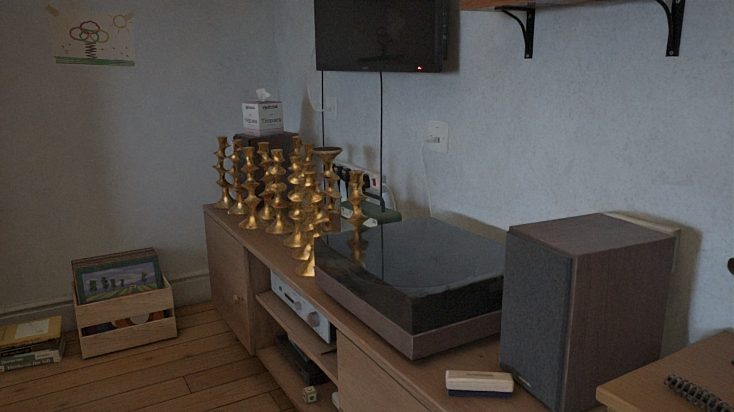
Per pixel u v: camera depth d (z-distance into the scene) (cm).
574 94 116.0
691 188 97.3
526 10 121.8
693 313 100.2
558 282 82.1
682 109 96.8
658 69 99.5
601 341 85.6
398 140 177.4
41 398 190.0
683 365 82.1
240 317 192.9
